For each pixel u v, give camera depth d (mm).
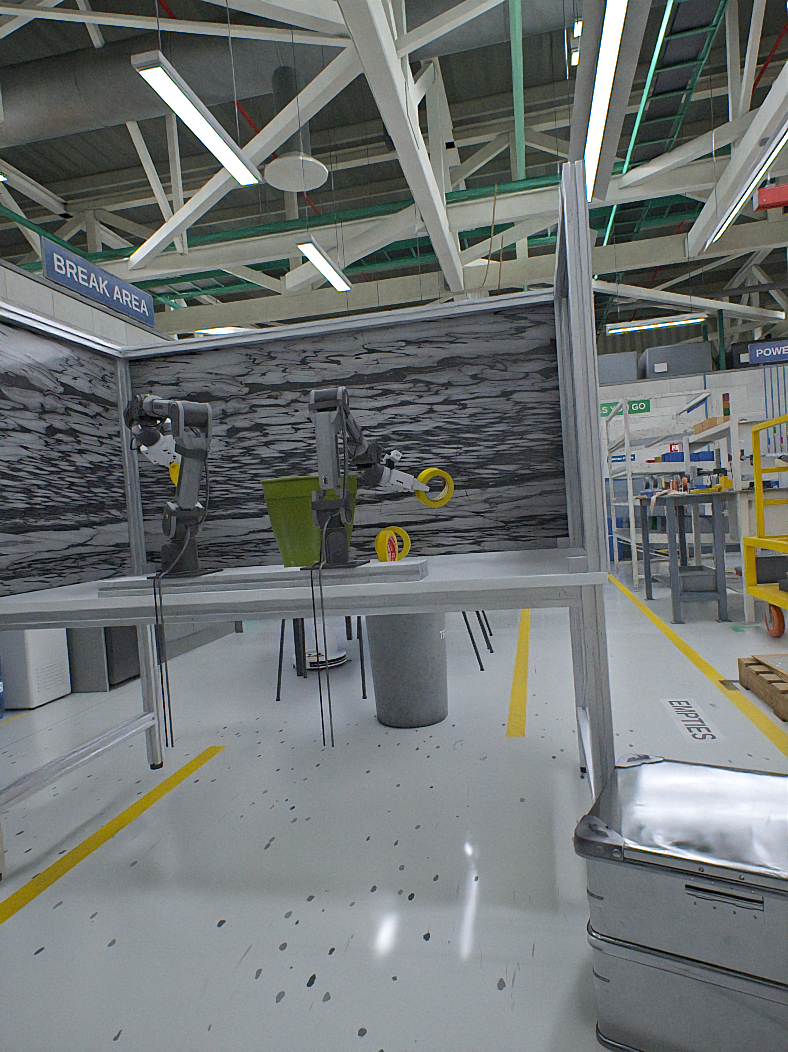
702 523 6312
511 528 2303
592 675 1449
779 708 2614
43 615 1729
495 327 2285
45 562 2130
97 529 2388
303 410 2441
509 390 2284
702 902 1030
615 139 4206
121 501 2535
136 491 2566
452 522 2345
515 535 2301
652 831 1119
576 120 3974
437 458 2346
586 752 1821
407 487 1954
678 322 8769
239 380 2488
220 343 2454
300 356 2434
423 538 2369
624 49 3428
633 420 9956
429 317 2295
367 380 2386
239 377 2487
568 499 2221
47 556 2141
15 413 2051
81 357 2368
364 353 2384
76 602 1695
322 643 4113
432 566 1900
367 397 2389
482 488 2318
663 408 9864
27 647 3588
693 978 1040
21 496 2051
